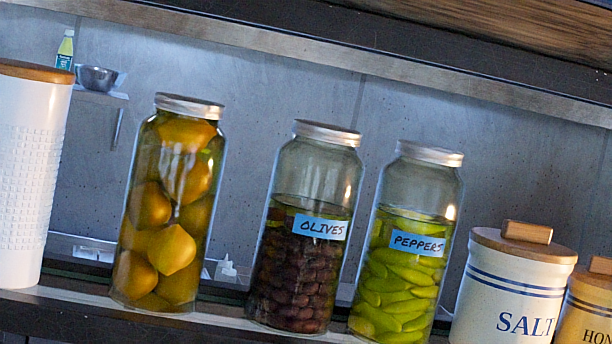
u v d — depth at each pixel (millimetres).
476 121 4312
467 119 4302
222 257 4187
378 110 4218
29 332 1081
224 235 4174
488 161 4352
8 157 1110
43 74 1109
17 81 1100
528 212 4430
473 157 4335
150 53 3996
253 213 4183
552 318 1282
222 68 4062
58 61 3786
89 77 3726
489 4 1122
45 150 1138
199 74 4048
